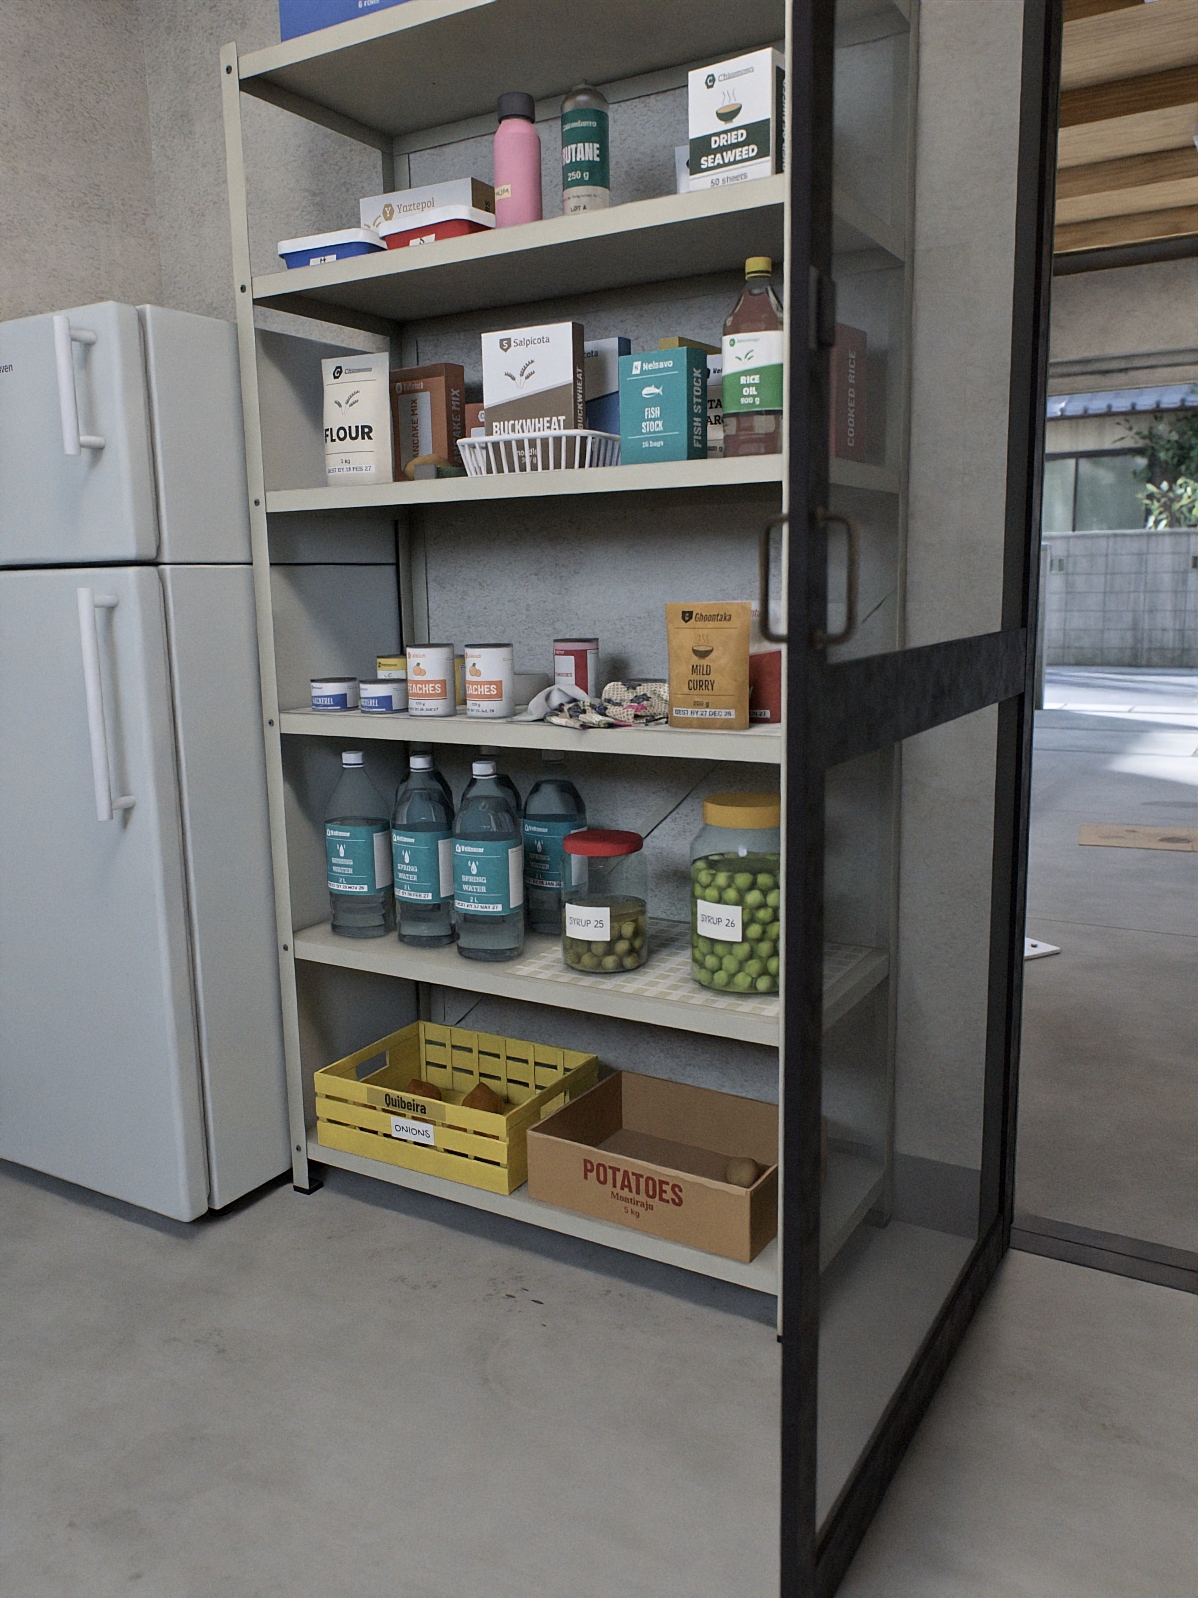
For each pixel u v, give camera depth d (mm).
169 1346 1740
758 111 1544
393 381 2113
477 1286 1873
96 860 1958
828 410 1027
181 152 2468
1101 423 15340
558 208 2065
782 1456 1159
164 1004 1930
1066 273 6774
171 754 1896
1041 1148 2284
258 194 2385
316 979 2206
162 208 2517
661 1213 1804
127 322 1772
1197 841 4800
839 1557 1287
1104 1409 1571
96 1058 2039
